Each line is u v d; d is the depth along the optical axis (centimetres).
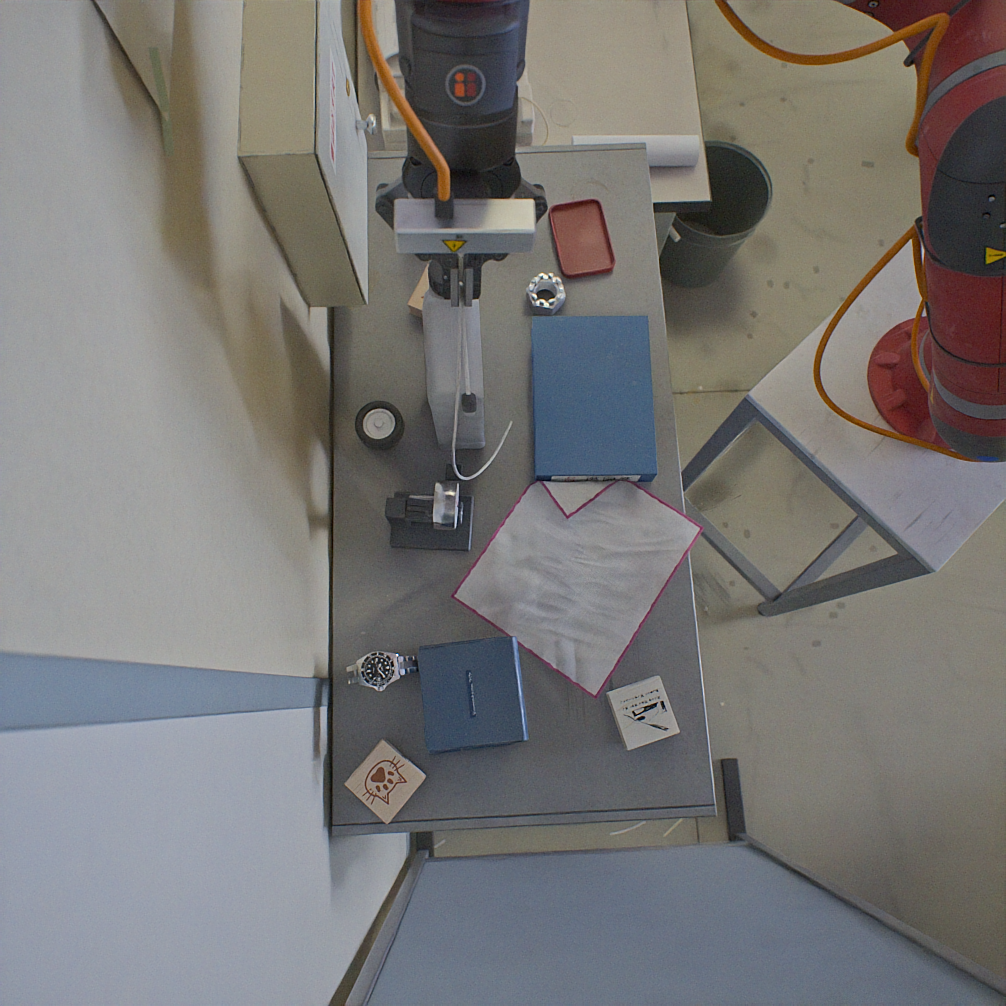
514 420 105.4
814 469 122.1
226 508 61.9
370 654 91.4
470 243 52.3
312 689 87.8
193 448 55.4
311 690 87.3
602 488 100.7
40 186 37.2
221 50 65.7
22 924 33.4
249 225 71.7
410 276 110.2
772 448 199.0
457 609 99.4
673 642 98.6
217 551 59.5
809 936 105.5
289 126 69.5
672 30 144.5
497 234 51.5
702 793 94.4
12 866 32.9
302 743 83.0
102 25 44.3
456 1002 88.8
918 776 180.7
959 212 55.7
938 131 54.9
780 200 215.9
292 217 77.9
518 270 110.6
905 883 175.3
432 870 156.5
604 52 143.3
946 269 61.1
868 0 58.1
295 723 80.5
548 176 114.2
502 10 45.6
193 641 53.9
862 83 225.1
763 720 183.3
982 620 189.2
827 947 100.8
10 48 35.2
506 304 109.4
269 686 71.0
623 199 113.4
